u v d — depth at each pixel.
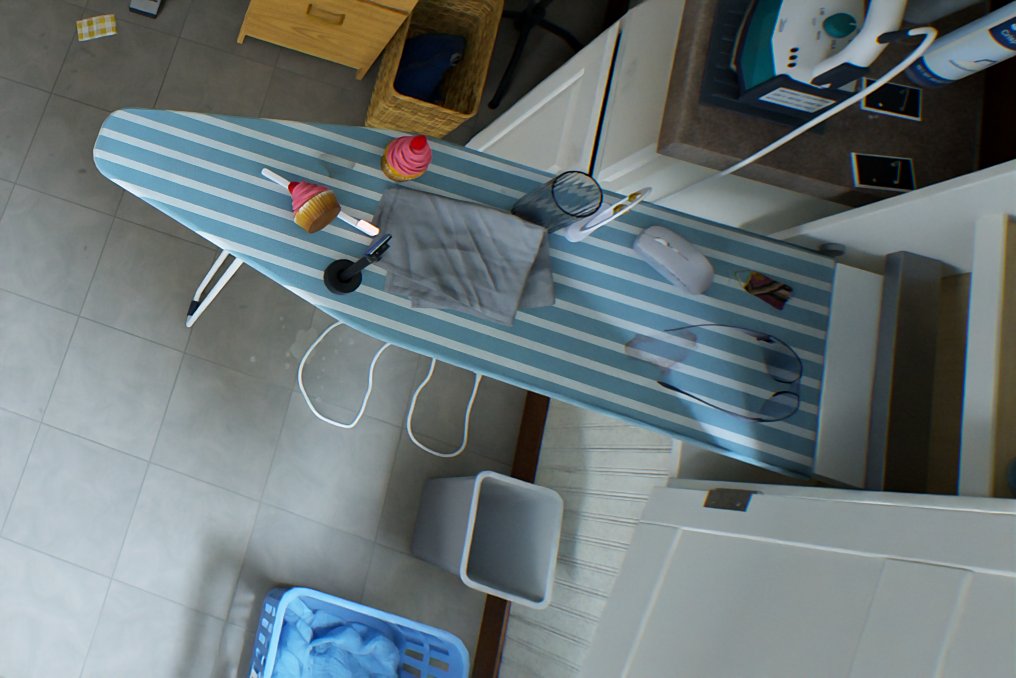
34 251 1.907
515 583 1.512
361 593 1.692
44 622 1.682
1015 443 0.782
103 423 1.795
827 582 0.775
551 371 0.938
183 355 1.835
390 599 1.688
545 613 1.492
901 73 1.021
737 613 0.844
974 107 1.007
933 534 0.708
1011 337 0.809
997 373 0.788
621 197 0.997
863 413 0.922
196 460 1.771
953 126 1.001
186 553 1.717
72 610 1.688
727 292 0.962
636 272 0.970
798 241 1.005
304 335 1.845
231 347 1.839
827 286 0.963
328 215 0.943
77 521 1.738
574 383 0.934
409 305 0.962
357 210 0.995
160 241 1.911
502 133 1.634
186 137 1.025
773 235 1.028
